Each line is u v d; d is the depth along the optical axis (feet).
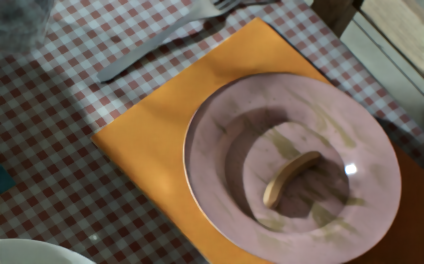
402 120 3.477
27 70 3.415
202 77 3.456
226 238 3.206
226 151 3.321
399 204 3.324
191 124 3.292
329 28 3.622
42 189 3.231
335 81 3.526
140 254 3.170
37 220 3.183
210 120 3.317
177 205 3.238
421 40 3.727
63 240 3.163
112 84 3.426
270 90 3.393
